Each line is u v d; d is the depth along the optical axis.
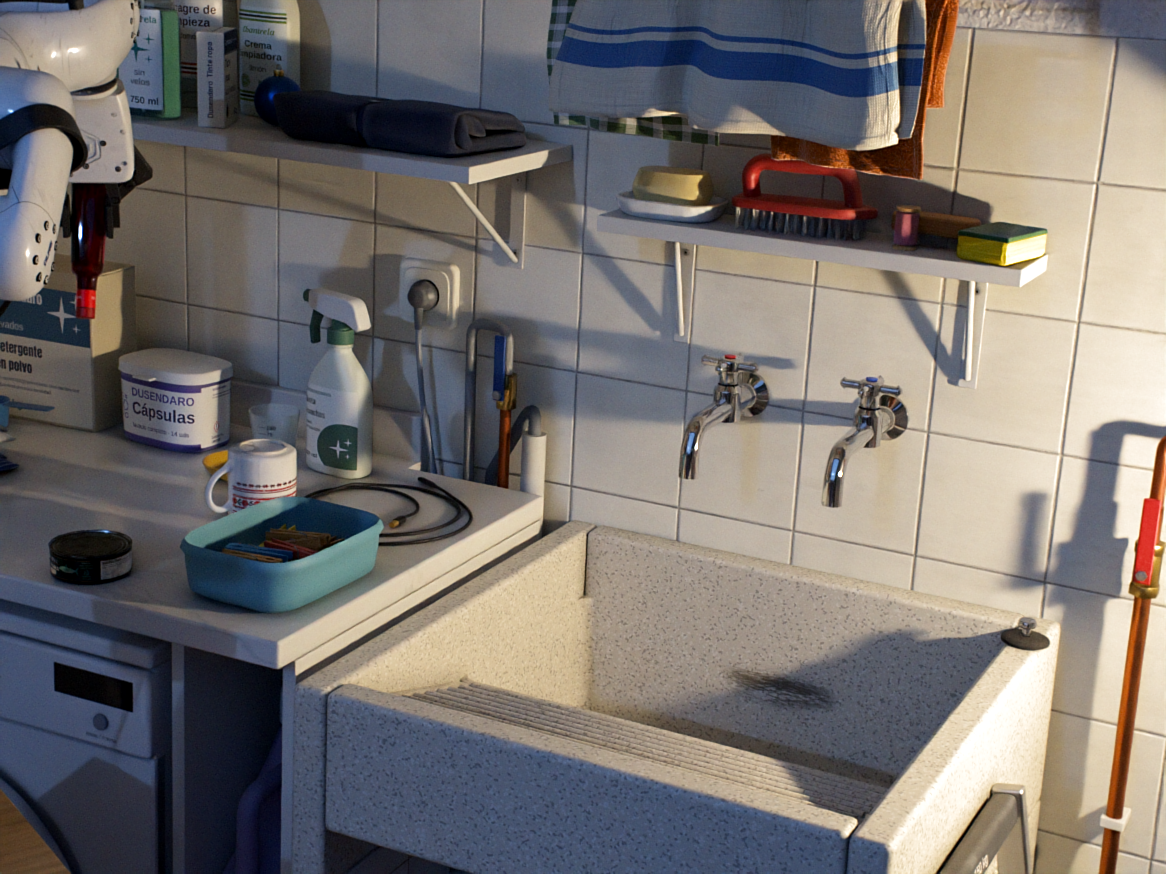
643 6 1.799
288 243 2.538
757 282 2.247
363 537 2.041
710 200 2.200
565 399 2.403
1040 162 2.068
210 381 2.470
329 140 2.210
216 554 1.962
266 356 2.599
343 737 1.891
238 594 1.966
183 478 2.387
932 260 2.032
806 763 2.319
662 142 2.260
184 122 2.321
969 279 2.019
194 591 2.000
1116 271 2.059
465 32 2.344
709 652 2.346
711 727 2.368
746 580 2.300
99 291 2.517
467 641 2.146
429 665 2.075
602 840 1.779
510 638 2.244
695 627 2.347
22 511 2.242
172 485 2.358
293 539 2.072
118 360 2.577
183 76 2.397
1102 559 2.140
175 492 2.333
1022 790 1.959
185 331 2.652
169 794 2.080
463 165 2.109
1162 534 2.104
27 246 1.566
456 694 2.035
